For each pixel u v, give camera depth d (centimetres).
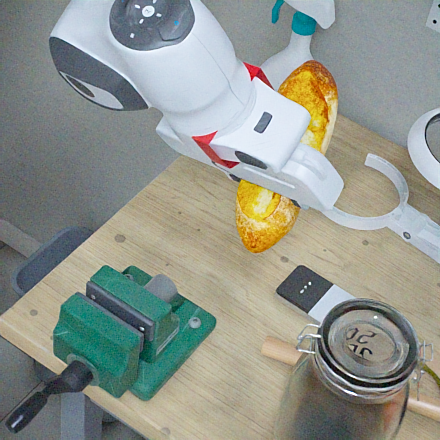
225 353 121.5
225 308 126.1
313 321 125.8
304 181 92.6
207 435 113.7
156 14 79.5
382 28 141.3
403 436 116.7
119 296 111.1
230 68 84.5
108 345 107.9
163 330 112.4
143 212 135.3
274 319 125.9
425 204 142.7
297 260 132.9
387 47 142.8
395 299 130.4
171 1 79.6
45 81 196.1
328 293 127.8
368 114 152.4
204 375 119.1
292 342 123.8
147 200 136.9
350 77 150.1
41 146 210.8
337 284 130.9
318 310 125.8
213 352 121.4
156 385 114.7
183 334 119.5
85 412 137.5
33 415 111.4
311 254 133.9
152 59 79.4
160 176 140.2
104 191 207.0
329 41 148.4
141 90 85.1
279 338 124.0
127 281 112.6
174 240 132.7
